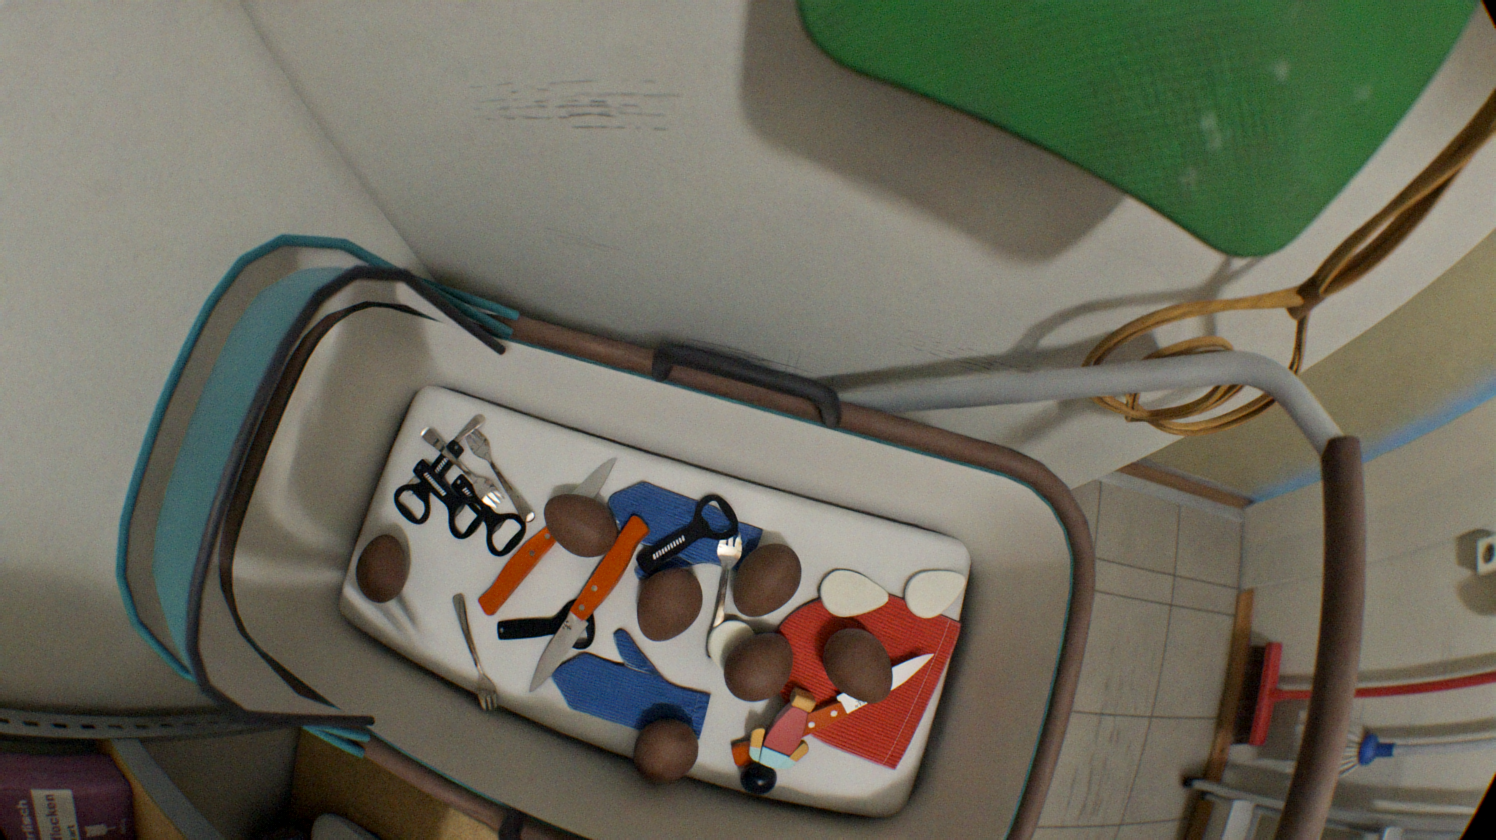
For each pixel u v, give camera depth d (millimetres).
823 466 498
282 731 510
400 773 306
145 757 216
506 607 521
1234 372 262
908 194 359
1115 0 122
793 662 496
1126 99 151
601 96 349
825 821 439
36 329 168
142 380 297
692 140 372
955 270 417
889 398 482
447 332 474
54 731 127
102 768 160
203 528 177
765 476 576
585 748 481
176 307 324
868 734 467
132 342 279
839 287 492
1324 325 268
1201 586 1071
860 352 591
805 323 570
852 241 427
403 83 363
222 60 277
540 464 578
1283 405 231
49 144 134
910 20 169
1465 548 314
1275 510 998
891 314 505
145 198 255
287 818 487
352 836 436
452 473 573
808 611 514
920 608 508
